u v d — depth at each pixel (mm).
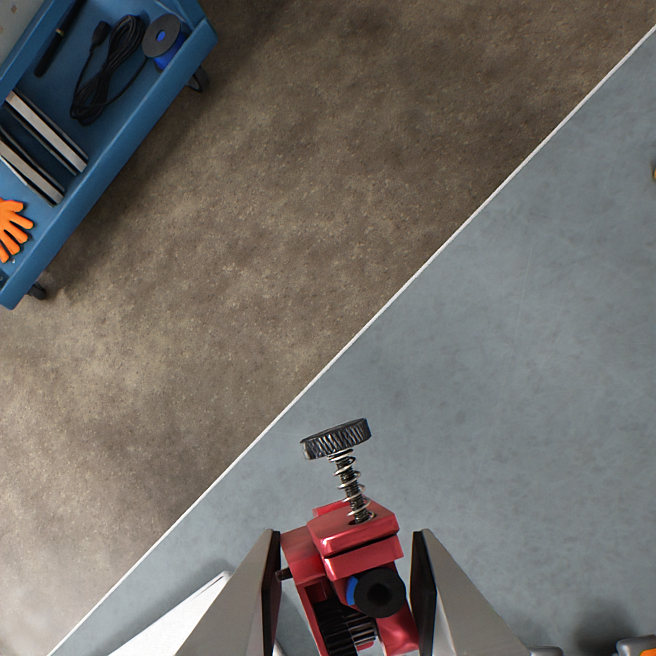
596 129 419
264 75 1482
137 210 1617
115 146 1456
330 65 1403
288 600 481
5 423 1751
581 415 403
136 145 1481
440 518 436
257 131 1473
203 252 1505
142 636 516
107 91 1536
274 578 167
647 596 376
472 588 145
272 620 163
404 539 446
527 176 436
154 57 1417
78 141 1567
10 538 1690
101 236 1664
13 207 1635
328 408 484
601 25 1150
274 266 1410
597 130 419
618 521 387
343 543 135
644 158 404
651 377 388
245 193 1469
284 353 1373
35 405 1705
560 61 1176
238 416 1408
